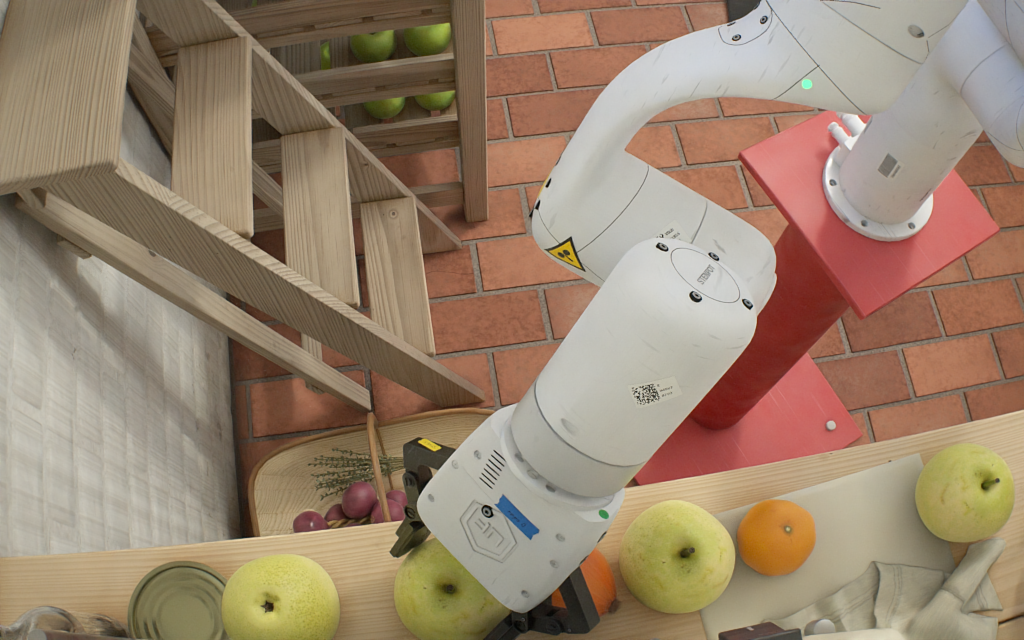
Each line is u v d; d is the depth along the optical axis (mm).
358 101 1382
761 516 620
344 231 1204
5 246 763
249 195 958
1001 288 1714
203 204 949
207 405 1428
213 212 946
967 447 620
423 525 576
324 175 1237
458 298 1689
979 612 631
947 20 362
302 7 1155
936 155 725
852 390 1626
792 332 1116
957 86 633
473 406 1608
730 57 398
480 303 1682
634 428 431
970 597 631
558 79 1882
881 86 381
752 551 615
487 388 1621
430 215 1592
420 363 1361
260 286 1020
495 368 1636
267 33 1192
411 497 573
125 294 1109
